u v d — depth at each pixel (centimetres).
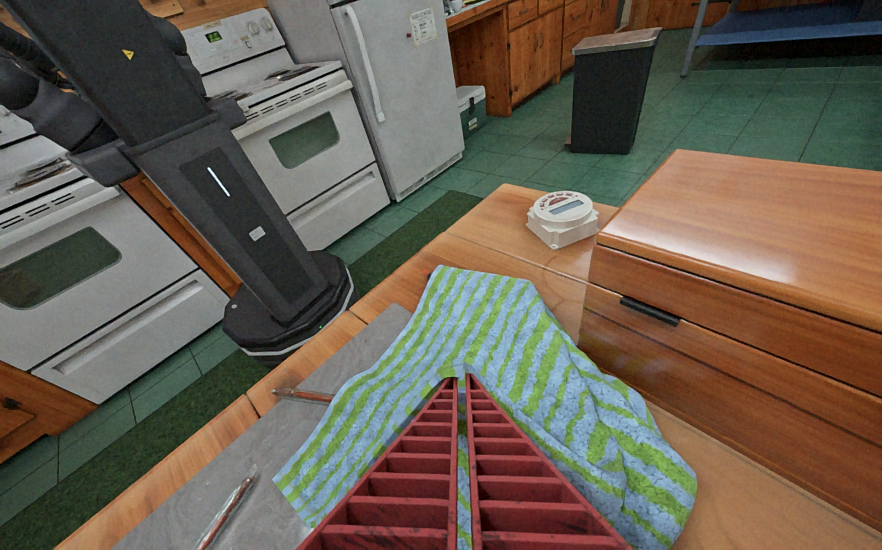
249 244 109.2
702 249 14.4
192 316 170.9
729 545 16.5
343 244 214.7
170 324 165.0
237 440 27.0
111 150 83.9
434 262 37.9
